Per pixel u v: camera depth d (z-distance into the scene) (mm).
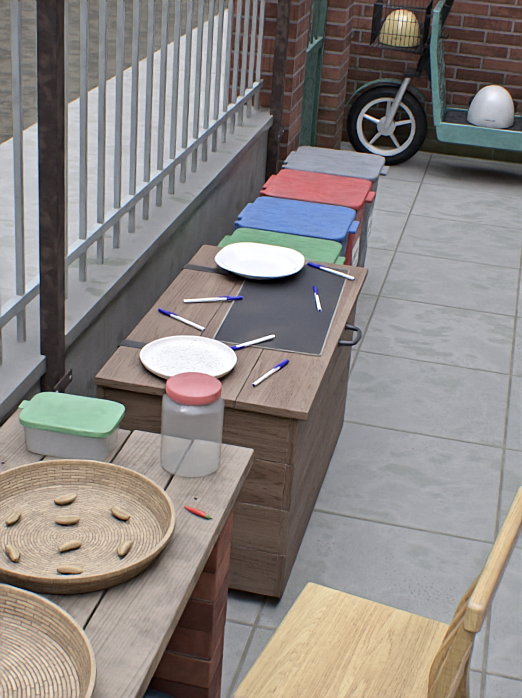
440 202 5483
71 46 8087
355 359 3902
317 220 3710
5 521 1918
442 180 5804
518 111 6061
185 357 2611
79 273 2807
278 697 1986
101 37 2688
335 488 3166
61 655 1651
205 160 3770
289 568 2703
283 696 1989
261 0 4244
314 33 5464
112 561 1857
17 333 2488
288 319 2848
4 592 1712
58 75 2200
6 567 1752
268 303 2928
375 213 5275
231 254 3162
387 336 4081
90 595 1781
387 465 3293
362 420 3520
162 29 3140
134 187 3080
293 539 2691
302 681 2026
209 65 3643
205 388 2064
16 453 2136
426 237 5032
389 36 5608
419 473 3266
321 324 2834
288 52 4354
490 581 1779
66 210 2620
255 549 2617
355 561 2871
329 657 2086
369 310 4277
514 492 3209
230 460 2164
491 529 3038
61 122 2252
